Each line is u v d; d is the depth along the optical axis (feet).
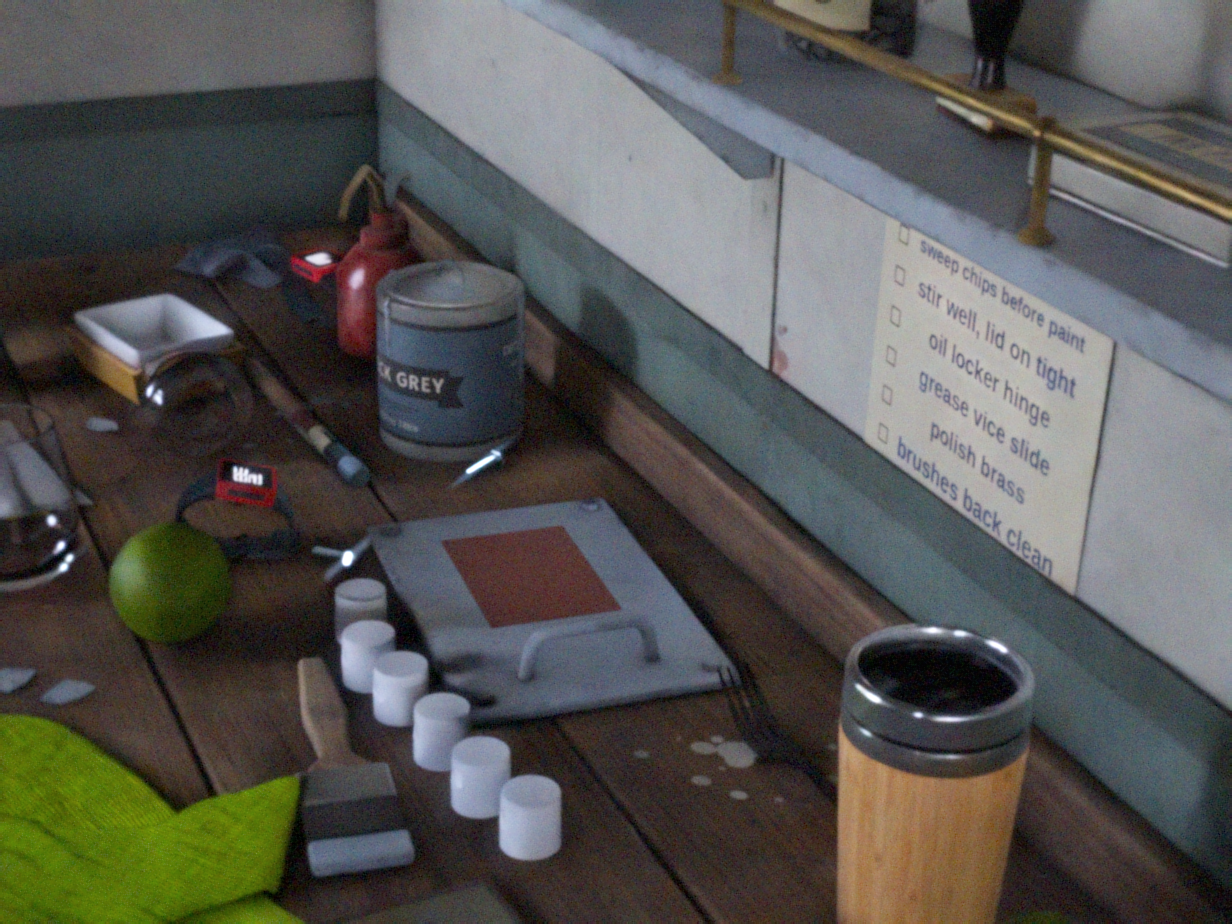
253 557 4.454
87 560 4.433
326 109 6.512
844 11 3.169
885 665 3.056
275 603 4.281
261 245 6.192
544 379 5.385
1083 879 3.418
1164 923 3.228
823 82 3.160
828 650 4.139
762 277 4.285
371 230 5.472
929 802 2.890
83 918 3.269
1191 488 3.114
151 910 3.281
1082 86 3.178
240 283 6.077
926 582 3.874
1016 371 3.487
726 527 4.493
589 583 4.334
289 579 4.380
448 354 4.827
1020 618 3.597
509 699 3.897
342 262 5.517
